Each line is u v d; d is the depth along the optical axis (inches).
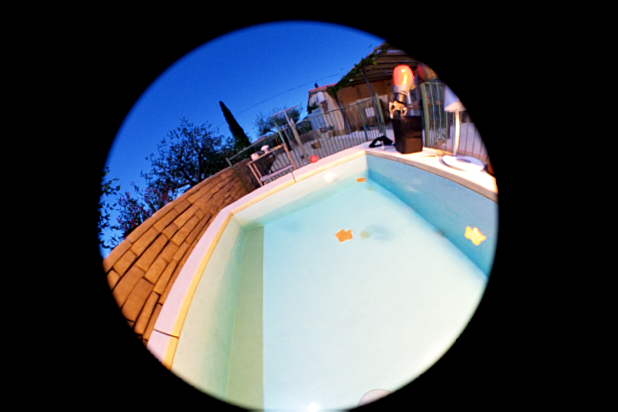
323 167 35.37
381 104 195.18
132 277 17.58
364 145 37.40
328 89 167.05
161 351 6.87
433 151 17.19
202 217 57.00
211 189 71.73
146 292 19.67
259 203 39.44
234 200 94.66
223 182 87.96
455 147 11.13
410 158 18.89
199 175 210.27
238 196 103.97
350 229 17.14
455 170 10.89
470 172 8.98
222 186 85.45
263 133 377.60
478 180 7.51
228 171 101.21
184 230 43.54
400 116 20.79
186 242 43.25
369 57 62.74
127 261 17.77
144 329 13.62
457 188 11.06
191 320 13.47
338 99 194.17
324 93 193.86
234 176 109.38
